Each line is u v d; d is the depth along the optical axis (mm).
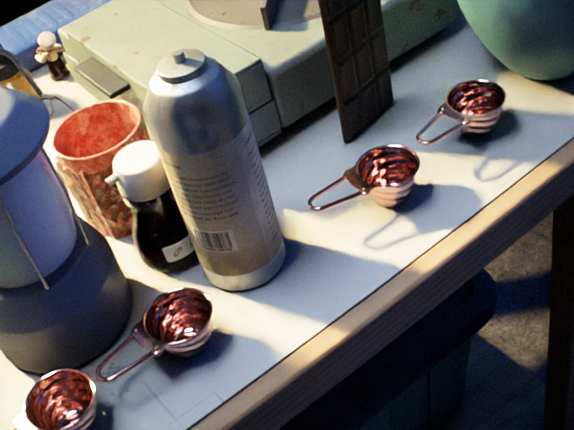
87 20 849
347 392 1056
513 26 709
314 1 816
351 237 686
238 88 574
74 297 607
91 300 616
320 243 688
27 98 564
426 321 1113
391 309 631
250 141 596
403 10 807
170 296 634
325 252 680
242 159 591
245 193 607
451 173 719
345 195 724
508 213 673
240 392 596
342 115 752
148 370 626
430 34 847
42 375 641
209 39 770
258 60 728
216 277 661
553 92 772
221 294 668
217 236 624
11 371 650
